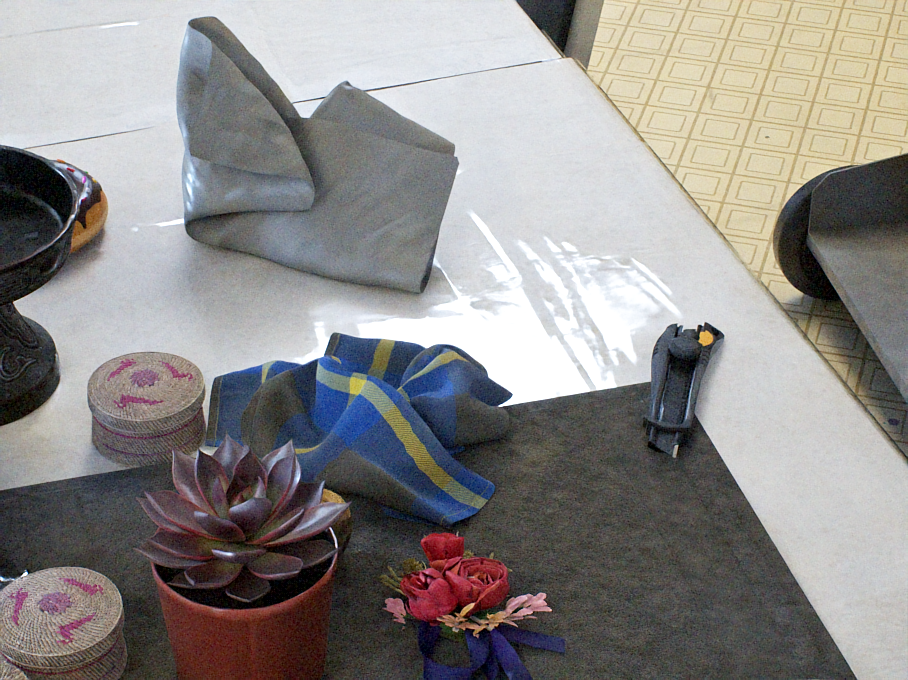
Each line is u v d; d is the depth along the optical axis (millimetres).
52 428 1549
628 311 1665
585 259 1720
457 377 1521
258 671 1301
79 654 1311
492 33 2006
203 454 1293
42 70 1947
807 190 2895
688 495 1489
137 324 1648
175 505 1295
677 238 1744
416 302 1673
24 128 1869
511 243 1736
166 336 1636
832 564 1443
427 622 1371
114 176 1810
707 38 3569
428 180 1695
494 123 1880
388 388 1506
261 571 1273
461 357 1538
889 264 2834
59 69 1949
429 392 1526
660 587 1417
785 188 3215
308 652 1314
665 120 3364
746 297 1681
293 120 1716
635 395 1575
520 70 1949
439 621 1359
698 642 1377
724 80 3462
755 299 1679
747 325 1652
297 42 1990
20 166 1579
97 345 1627
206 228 1710
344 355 1602
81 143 1847
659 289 1688
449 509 1465
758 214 3160
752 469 1519
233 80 1664
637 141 1859
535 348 1628
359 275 1674
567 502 1483
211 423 1551
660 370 1575
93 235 1720
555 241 1739
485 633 1360
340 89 1709
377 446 1495
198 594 1298
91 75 1941
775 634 1383
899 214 2908
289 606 1275
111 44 1985
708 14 3633
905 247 2865
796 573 1436
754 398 1582
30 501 1479
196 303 1670
